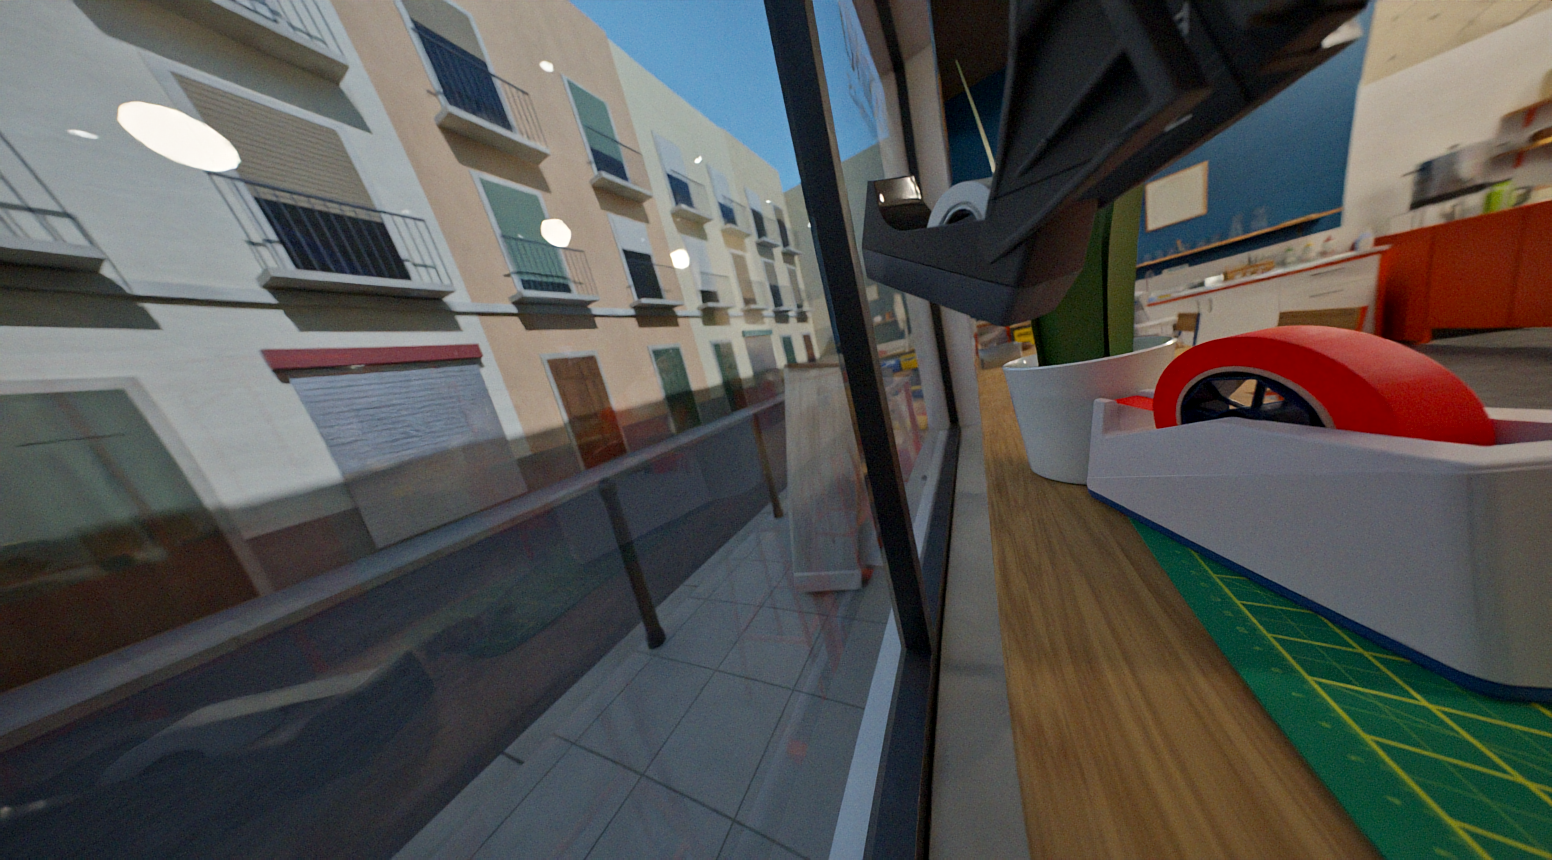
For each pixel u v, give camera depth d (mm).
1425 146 3852
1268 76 144
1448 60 3744
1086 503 375
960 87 4943
